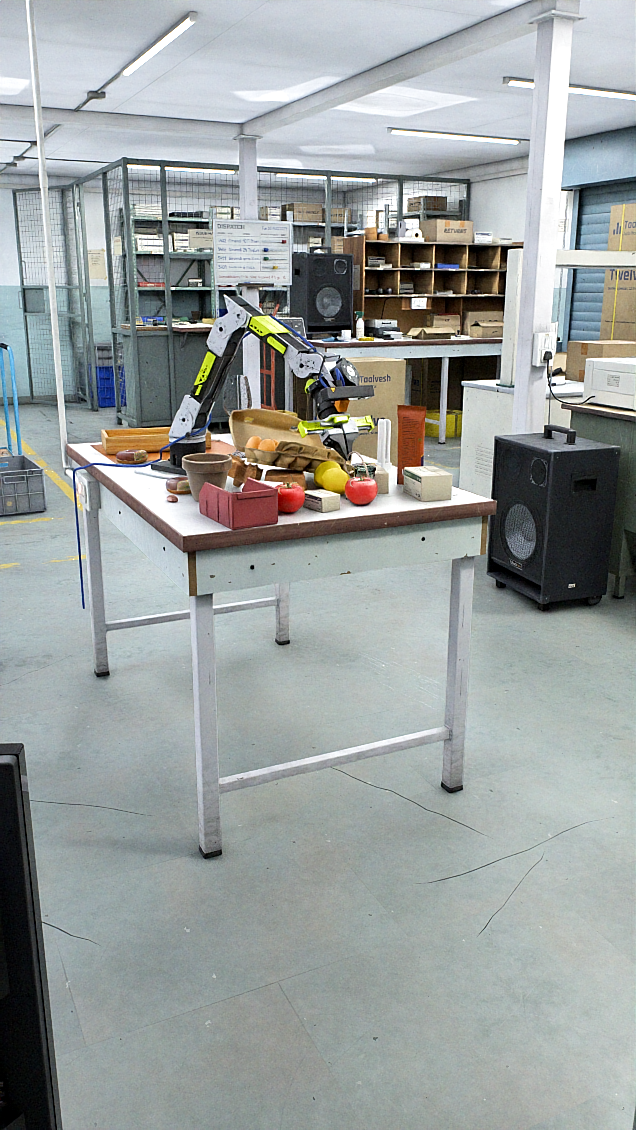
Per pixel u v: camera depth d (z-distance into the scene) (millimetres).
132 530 2215
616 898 1919
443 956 1751
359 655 3178
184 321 9920
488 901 1908
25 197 9323
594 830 2159
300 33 4064
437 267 7510
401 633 3381
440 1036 1564
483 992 1662
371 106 5706
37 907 1141
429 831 2153
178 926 1830
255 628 3425
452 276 7787
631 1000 1645
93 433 7924
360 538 1982
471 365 8365
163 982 1683
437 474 2087
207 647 1910
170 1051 1532
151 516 1988
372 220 9604
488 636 3355
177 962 1733
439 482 2084
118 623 2987
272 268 6670
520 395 3951
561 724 2682
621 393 3664
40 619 3509
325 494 1995
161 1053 1527
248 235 6530
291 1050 1534
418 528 2041
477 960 1741
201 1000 1641
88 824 2176
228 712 2750
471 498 2122
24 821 1091
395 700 2834
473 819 2202
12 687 2915
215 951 1762
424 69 4405
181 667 3073
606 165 6613
